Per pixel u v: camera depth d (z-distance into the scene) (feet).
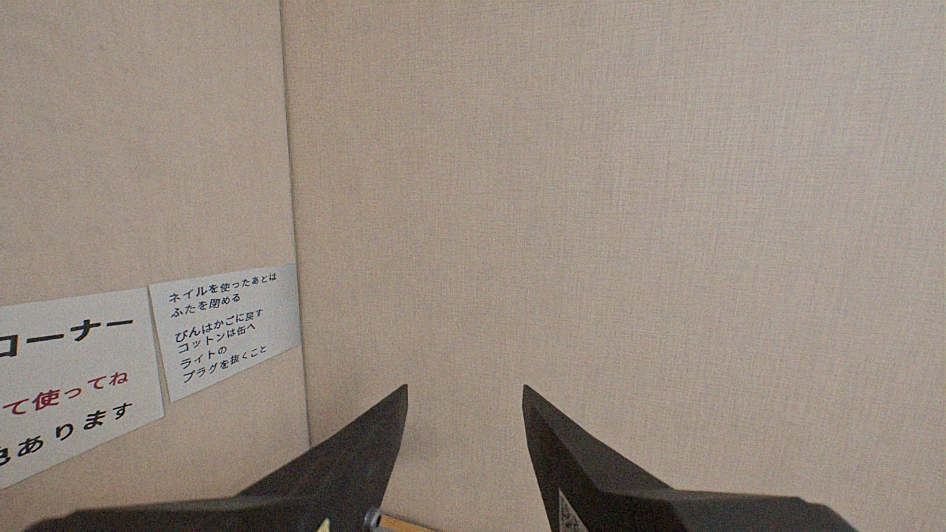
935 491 0.785
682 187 0.835
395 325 1.150
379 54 1.005
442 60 0.954
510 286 1.008
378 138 1.051
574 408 1.014
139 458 0.803
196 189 0.882
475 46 0.921
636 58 0.817
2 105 0.566
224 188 0.953
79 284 0.679
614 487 0.211
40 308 0.623
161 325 0.821
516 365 1.045
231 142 0.961
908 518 0.810
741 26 0.748
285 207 1.163
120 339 0.745
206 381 0.938
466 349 1.086
